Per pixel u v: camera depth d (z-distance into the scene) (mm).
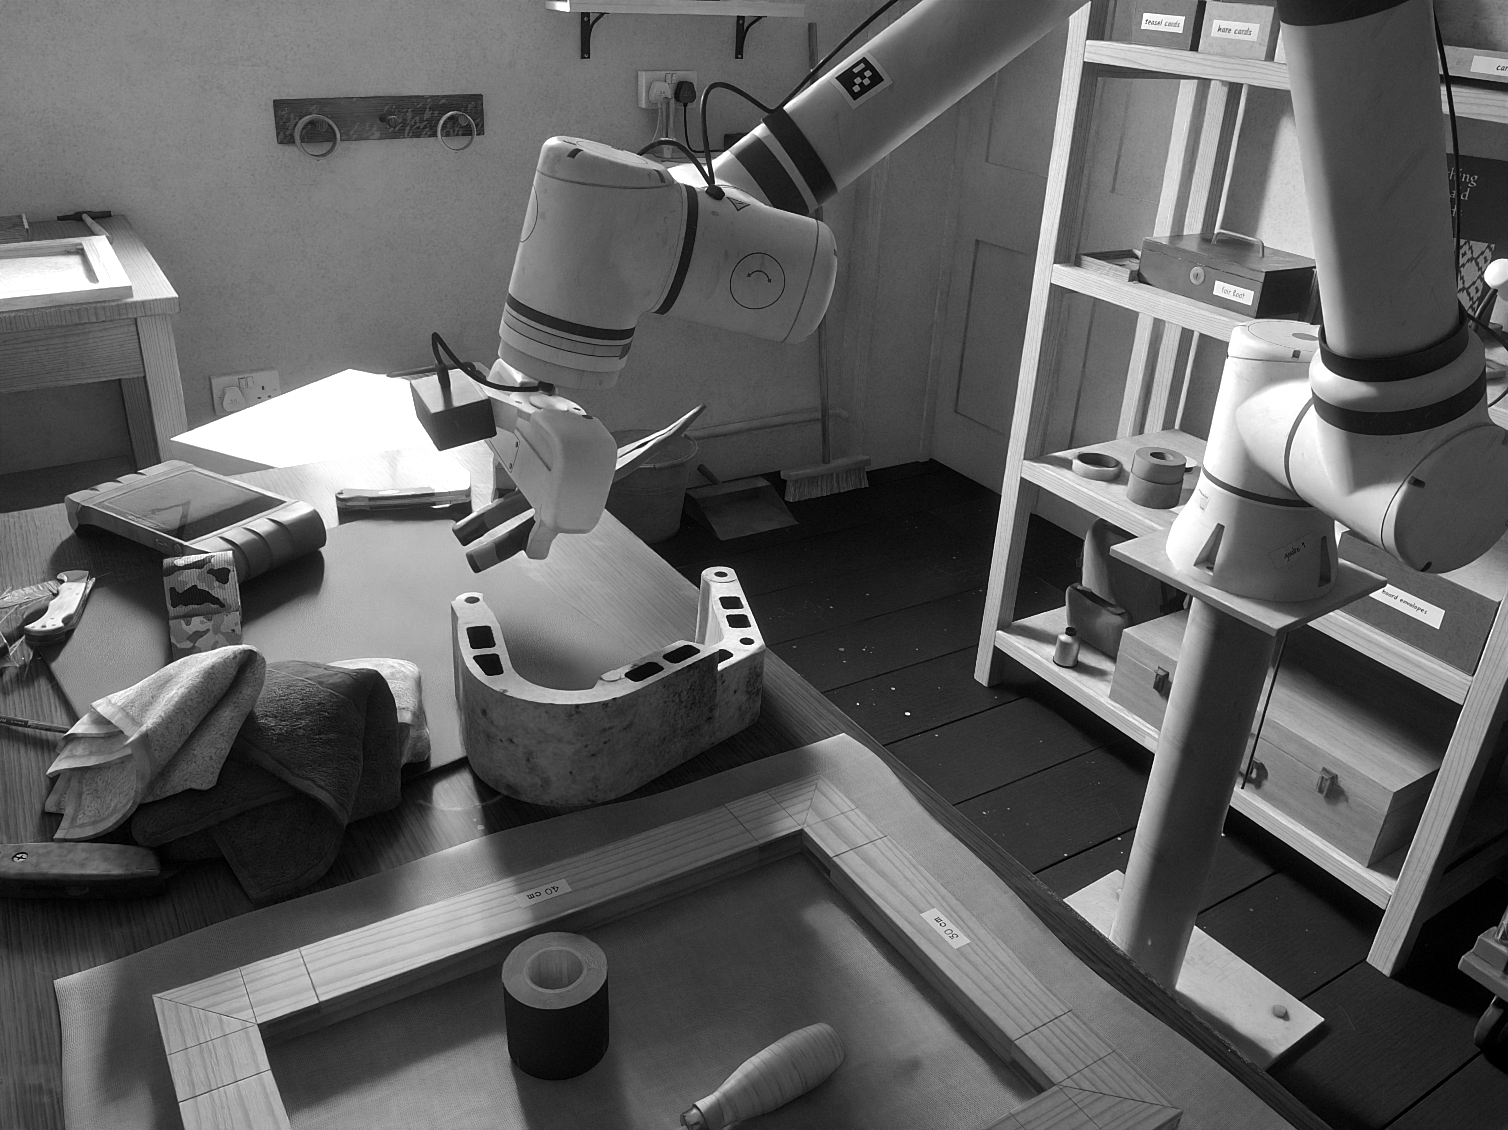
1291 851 2117
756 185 1008
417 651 909
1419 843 1757
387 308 2796
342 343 2773
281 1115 524
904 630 2768
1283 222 2255
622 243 862
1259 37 1755
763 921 674
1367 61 940
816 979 639
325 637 920
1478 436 1104
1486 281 1615
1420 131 970
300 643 910
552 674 890
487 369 2831
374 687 764
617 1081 574
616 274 873
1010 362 3349
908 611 2850
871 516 3326
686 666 770
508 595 994
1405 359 1074
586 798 755
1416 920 1798
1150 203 2817
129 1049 572
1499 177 1627
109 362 1866
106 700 765
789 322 929
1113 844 2117
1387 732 1947
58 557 1024
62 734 798
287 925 653
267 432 1830
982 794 2235
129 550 1042
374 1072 570
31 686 846
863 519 3305
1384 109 958
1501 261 1601
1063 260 2168
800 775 800
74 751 741
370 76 2566
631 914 676
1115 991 639
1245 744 1540
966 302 3435
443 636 930
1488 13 1549
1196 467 2342
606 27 2794
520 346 894
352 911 666
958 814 772
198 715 699
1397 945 1821
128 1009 593
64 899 660
